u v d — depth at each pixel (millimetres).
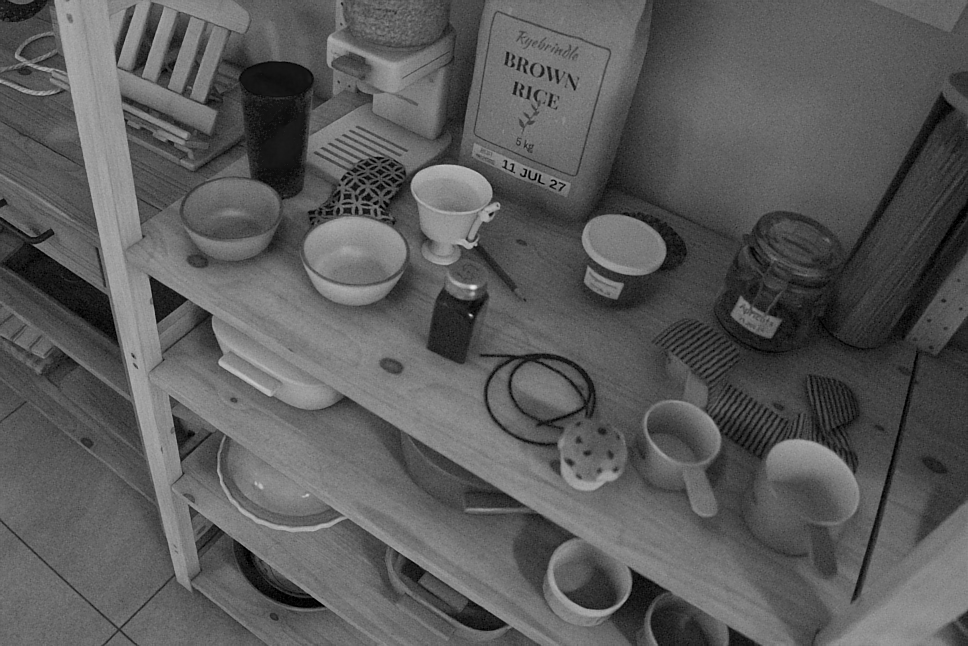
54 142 1214
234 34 1366
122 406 1752
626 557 673
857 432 754
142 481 1635
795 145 864
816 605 625
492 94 944
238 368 1031
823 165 853
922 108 747
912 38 718
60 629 1535
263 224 956
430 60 968
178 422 1723
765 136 882
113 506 1739
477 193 901
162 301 1513
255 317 870
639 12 801
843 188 851
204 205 954
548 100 901
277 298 891
